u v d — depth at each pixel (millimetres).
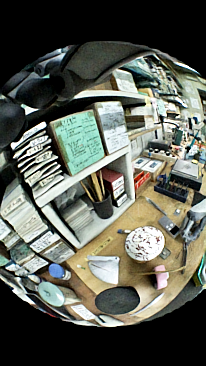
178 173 470
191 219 211
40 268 223
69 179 238
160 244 185
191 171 436
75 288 196
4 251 138
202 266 324
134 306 61
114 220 410
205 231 235
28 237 195
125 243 216
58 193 228
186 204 376
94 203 354
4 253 130
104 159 288
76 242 309
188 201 384
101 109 225
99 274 242
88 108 233
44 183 209
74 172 237
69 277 227
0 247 129
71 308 105
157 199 453
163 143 753
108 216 397
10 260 142
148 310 74
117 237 355
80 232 373
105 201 351
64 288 163
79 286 204
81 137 222
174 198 421
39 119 222
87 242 345
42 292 95
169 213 375
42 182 205
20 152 144
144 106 675
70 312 80
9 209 149
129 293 91
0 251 114
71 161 225
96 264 270
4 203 153
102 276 235
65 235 272
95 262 276
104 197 406
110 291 101
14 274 129
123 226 388
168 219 341
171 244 269
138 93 296
